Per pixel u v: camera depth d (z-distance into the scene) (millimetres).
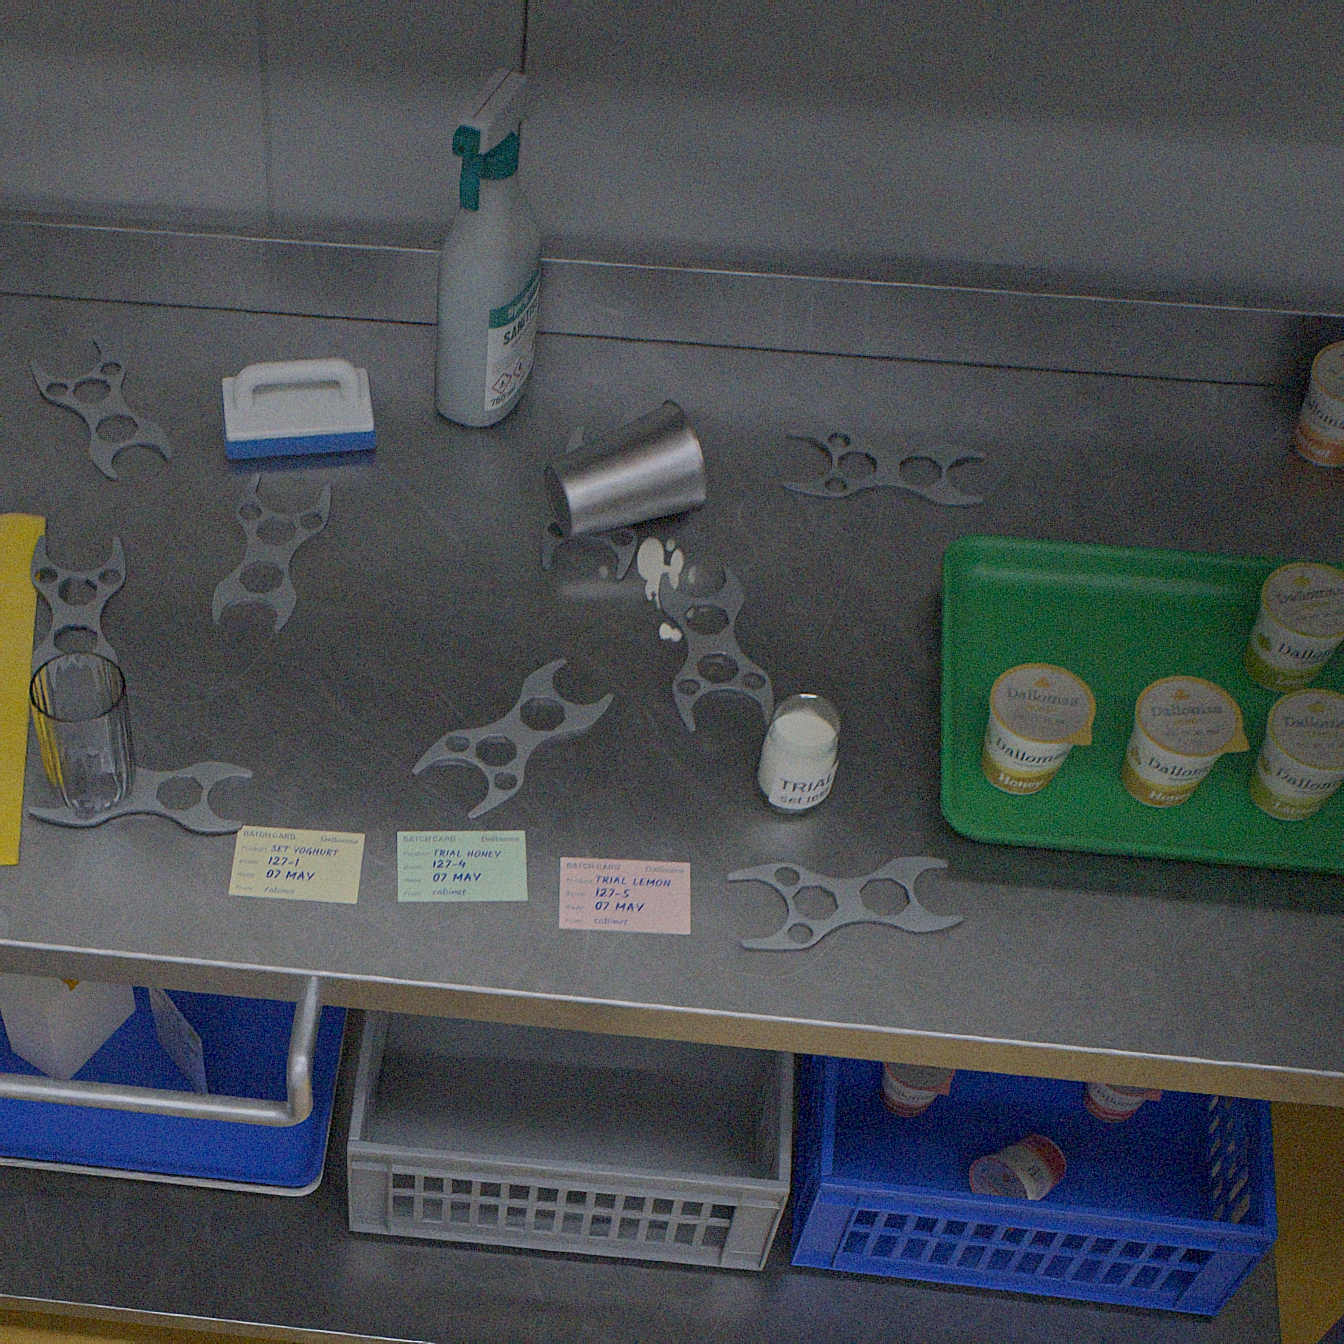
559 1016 1493
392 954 1493
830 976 1476
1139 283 1743
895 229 1730
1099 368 1730
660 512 1638
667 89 1652
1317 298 1733
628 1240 2082
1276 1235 1912
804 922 1492
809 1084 2167
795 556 1653
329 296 1769
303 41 1657
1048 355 1726
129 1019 2222
